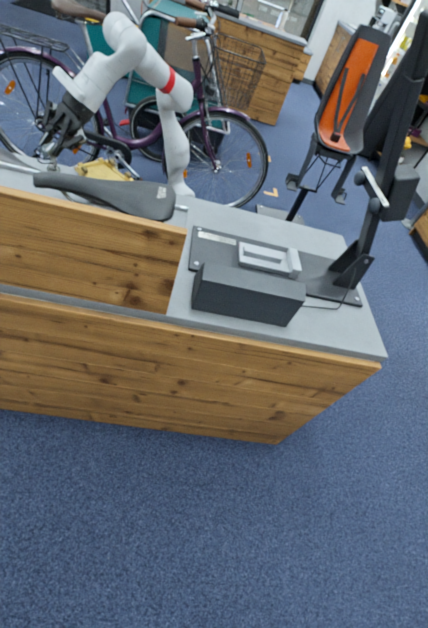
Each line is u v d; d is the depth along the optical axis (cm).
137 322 78.8
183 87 97.6
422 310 235.3
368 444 155.5
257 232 110.2
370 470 147.4
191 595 104.9
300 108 474.3
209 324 80.5
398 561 126.6
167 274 67.8
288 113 444.9
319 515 129.9
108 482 118.8
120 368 95.9
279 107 381.4
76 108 77.3
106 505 114.3
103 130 200.4
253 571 113.0
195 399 110.3
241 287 74.9
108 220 58.0
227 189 272.6
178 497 121.5
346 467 145.5
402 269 263.8
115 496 116.7
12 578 97.1
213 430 132.8
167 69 88.8
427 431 169.0
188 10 238.0
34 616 93.3
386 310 224.4
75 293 73.6
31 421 125.1
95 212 57.1
